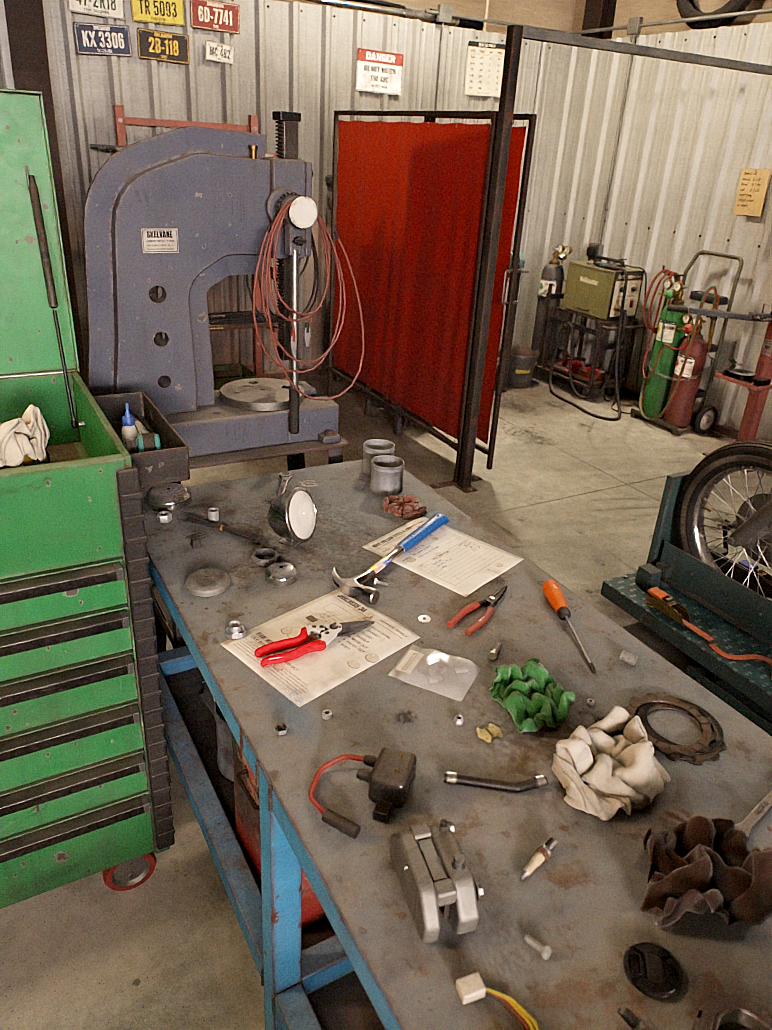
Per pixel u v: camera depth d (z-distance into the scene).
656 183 5.358
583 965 0.827
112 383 1.926
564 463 4.547
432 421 4.307
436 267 4.005
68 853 1.629
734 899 0.861
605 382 5.569
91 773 1.555
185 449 1.459
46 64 3.992
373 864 0.926
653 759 1.026
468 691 1.229
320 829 0.968
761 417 4.960
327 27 4.925
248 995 1.645
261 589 1.468
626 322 5.458
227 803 1.642
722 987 0.813
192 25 4.543
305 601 1.439
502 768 1.081
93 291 1.816
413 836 0.893
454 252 3.845
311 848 0.942
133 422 1.562
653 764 1.021
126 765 1.581
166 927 1.774
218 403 2.095
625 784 1.006
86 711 1.506
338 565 1.567
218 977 1.676
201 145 1.801
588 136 5.825
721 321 5.096
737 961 0.841
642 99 5.343
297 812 0.991
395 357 4.538
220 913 1.813
